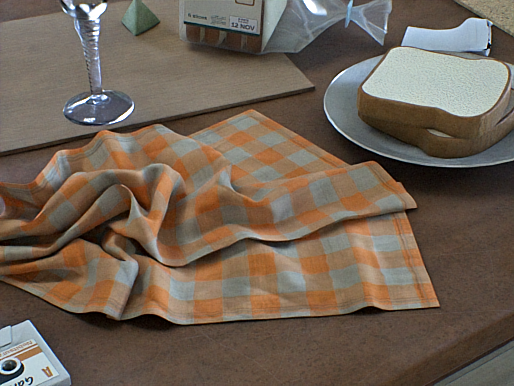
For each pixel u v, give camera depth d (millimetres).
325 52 1004
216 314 670
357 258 706
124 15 1058
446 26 1048
